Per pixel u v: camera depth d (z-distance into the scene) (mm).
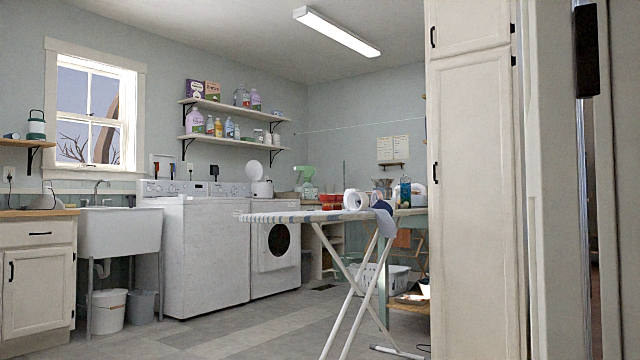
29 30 2998
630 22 318
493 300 1962
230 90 4490
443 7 2163
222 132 4381
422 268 4214
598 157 324
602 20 326
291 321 3108
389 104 4821
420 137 4574
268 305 3579
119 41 3527
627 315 313
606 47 324
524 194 1964
